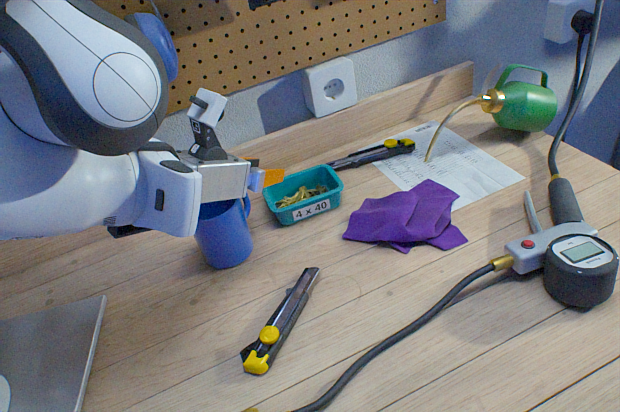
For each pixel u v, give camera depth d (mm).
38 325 640
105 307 660
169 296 656
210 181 527
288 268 660
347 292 609
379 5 797
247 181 571
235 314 611
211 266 684
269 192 763
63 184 396
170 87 724
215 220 622
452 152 813
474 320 545
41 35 305
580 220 586
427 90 904
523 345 511
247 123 835
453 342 527
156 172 447
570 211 601
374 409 483
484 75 1005
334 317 581
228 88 763
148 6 655
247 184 575
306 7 747
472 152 804
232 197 561
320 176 783
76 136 335
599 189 682
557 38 984
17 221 379
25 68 309
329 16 770
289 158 854
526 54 1023
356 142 890
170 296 656
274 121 855
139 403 533
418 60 916
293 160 860
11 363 596
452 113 760
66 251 769
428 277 606
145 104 350
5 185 367
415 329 544
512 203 689
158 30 605
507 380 483
